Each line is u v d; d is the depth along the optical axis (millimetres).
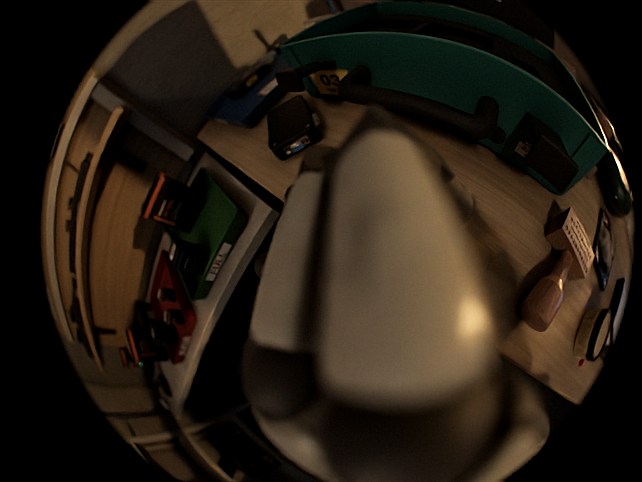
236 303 982
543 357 63
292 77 129
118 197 255
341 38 107
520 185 116
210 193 357
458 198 58
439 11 117
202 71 288
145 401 316
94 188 137
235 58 333
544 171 55
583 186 70
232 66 346
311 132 185
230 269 280
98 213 197
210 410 710
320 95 215
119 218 278
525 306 80
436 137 157
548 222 96
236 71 368
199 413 612
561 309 69
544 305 63
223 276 282
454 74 87
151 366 335
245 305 1067
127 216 305
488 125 81
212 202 343
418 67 102
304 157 59
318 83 190
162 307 352
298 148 194
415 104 102
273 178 212
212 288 286
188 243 290
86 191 98
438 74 97
